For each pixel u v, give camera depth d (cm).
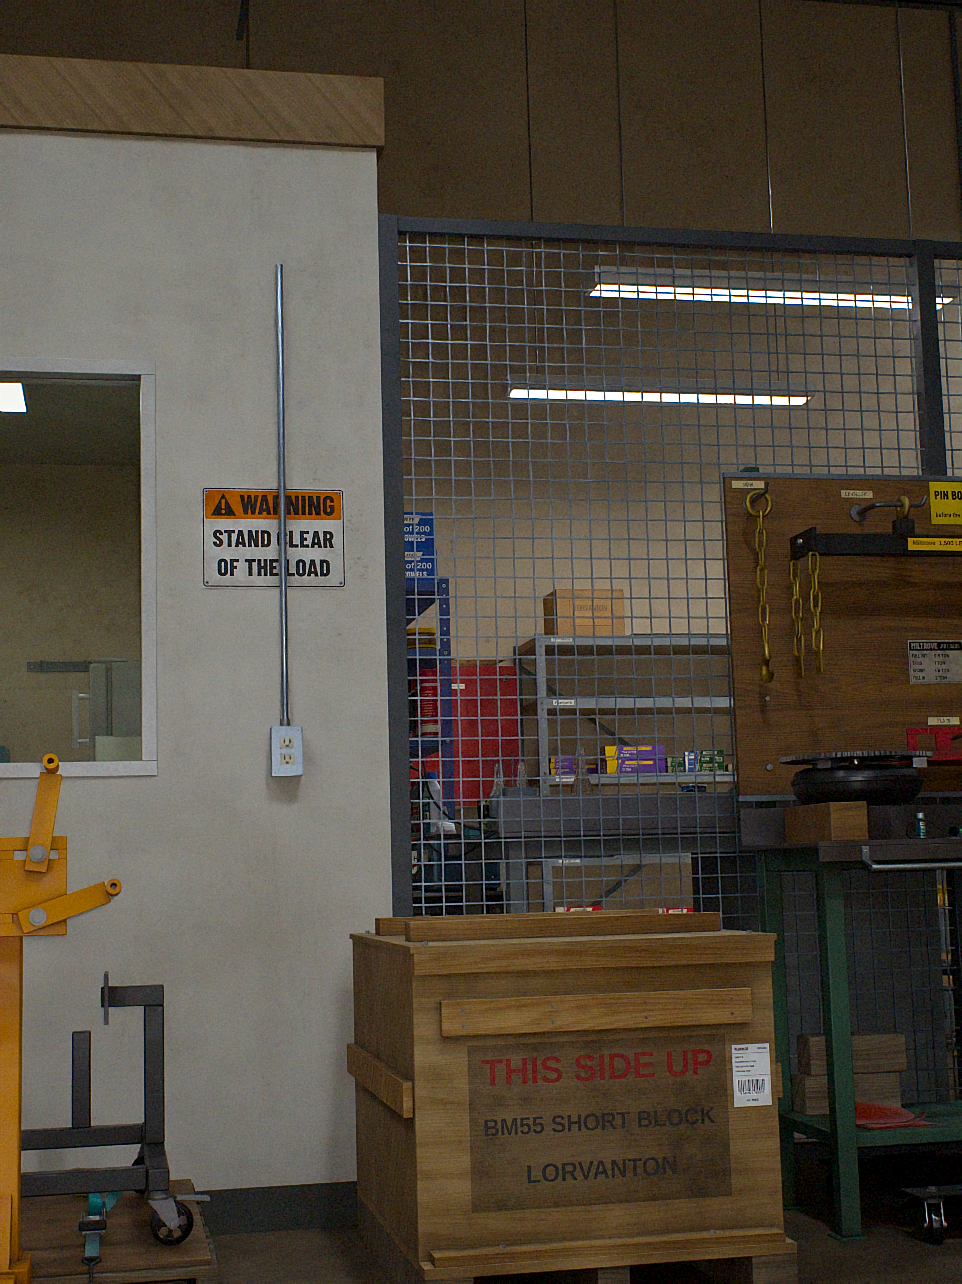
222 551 429.3
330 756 428.2
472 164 828.8
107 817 415.9
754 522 447.8
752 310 847.5
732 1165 337.8
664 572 821.4
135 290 433.6
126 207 435.9
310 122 446.1
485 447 812.1
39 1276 313.6
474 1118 329.2
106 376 431.4
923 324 475.0
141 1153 390.3
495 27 840.2
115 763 417.3
